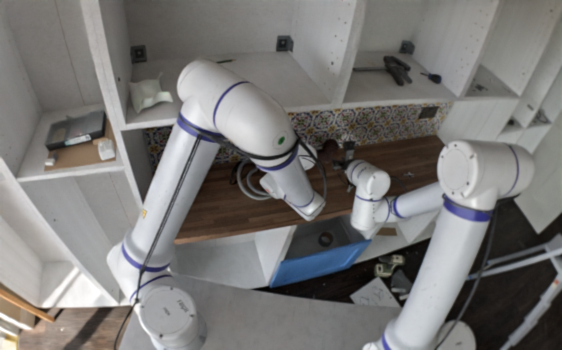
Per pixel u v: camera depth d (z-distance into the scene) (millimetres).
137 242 758
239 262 1879
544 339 1098
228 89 545
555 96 1139
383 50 1066
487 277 1655
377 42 1036
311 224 1844
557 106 1134
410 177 1323
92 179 1319
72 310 1676
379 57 1029
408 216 865
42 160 828
